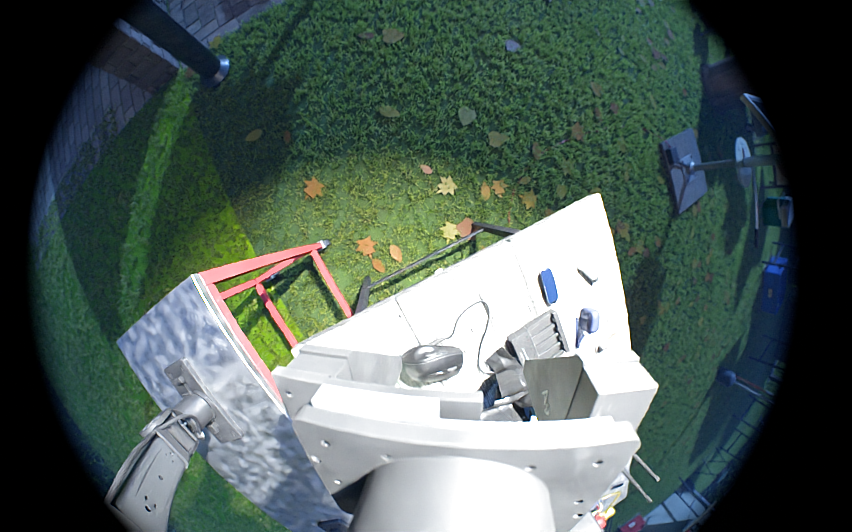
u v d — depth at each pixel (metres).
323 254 1.101
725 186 1.188
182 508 1.457
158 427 0.206
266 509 0.413
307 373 0.083
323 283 1.125
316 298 1.114
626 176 1.097
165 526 0.102
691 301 1.327
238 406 0.352
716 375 1.550
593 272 0.377
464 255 1.121
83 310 1.024
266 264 0.537
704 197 1.177
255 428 0.362
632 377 0.065
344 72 0.951
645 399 0.060
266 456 0.376
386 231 1.101
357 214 1.057
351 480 0.069
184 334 0.322
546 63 0.988
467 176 1.079
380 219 1.090
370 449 0.059
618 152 1.064
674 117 1.067
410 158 1.020
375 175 1.053
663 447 1.703
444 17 0.899
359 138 1.017
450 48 0.956
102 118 0.804
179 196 0.978
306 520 0.424
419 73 0.949
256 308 1.107
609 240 0.382
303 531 0.436
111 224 0.948
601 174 1.113
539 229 0.370
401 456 0.058
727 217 1.212
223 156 0.970
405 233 1.108
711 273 1.292
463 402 0.067
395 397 0.071
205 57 0.728
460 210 1.090
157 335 0.319
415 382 0.404
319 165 1.027
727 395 1.704
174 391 0.341
